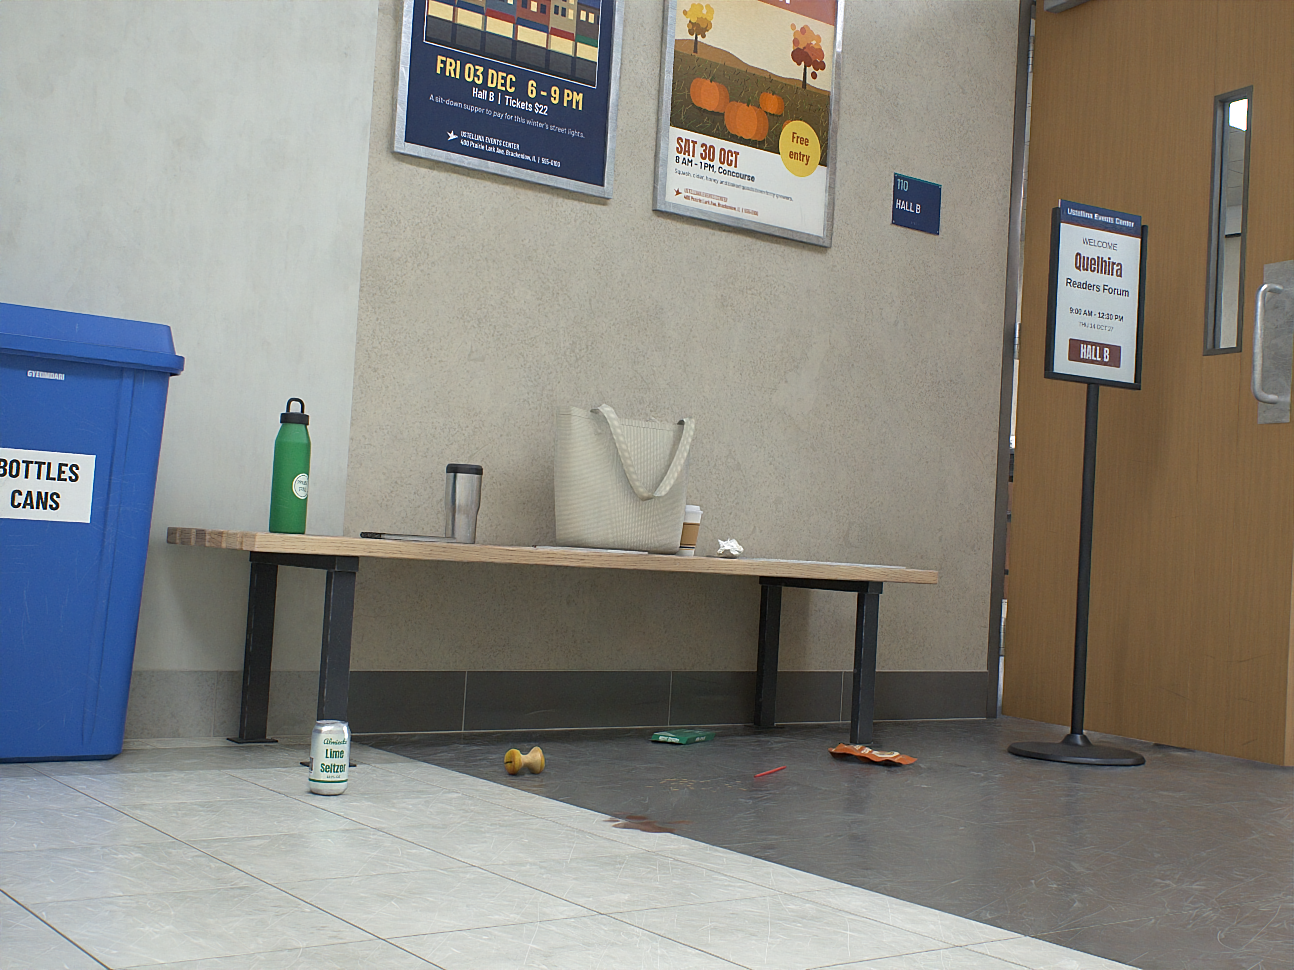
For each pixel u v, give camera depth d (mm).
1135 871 2470
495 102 3791
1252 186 4149
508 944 1798
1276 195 4077
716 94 4201
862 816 2849
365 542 3078
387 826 2480
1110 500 4525
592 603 3974
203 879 2035
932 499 4713
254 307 3438
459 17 3732
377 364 3615
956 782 3371
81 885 1962
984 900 2189
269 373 3459
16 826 2306
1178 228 4369
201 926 1797
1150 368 4424
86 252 3222
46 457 2887
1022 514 4853
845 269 4499
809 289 4416
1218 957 1936
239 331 3417
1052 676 4684
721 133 4211
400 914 1910
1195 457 4255
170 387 3326
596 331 3981
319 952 1716
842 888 2212
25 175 3150
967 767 3634
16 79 3140
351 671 3567
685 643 4152
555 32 3894
